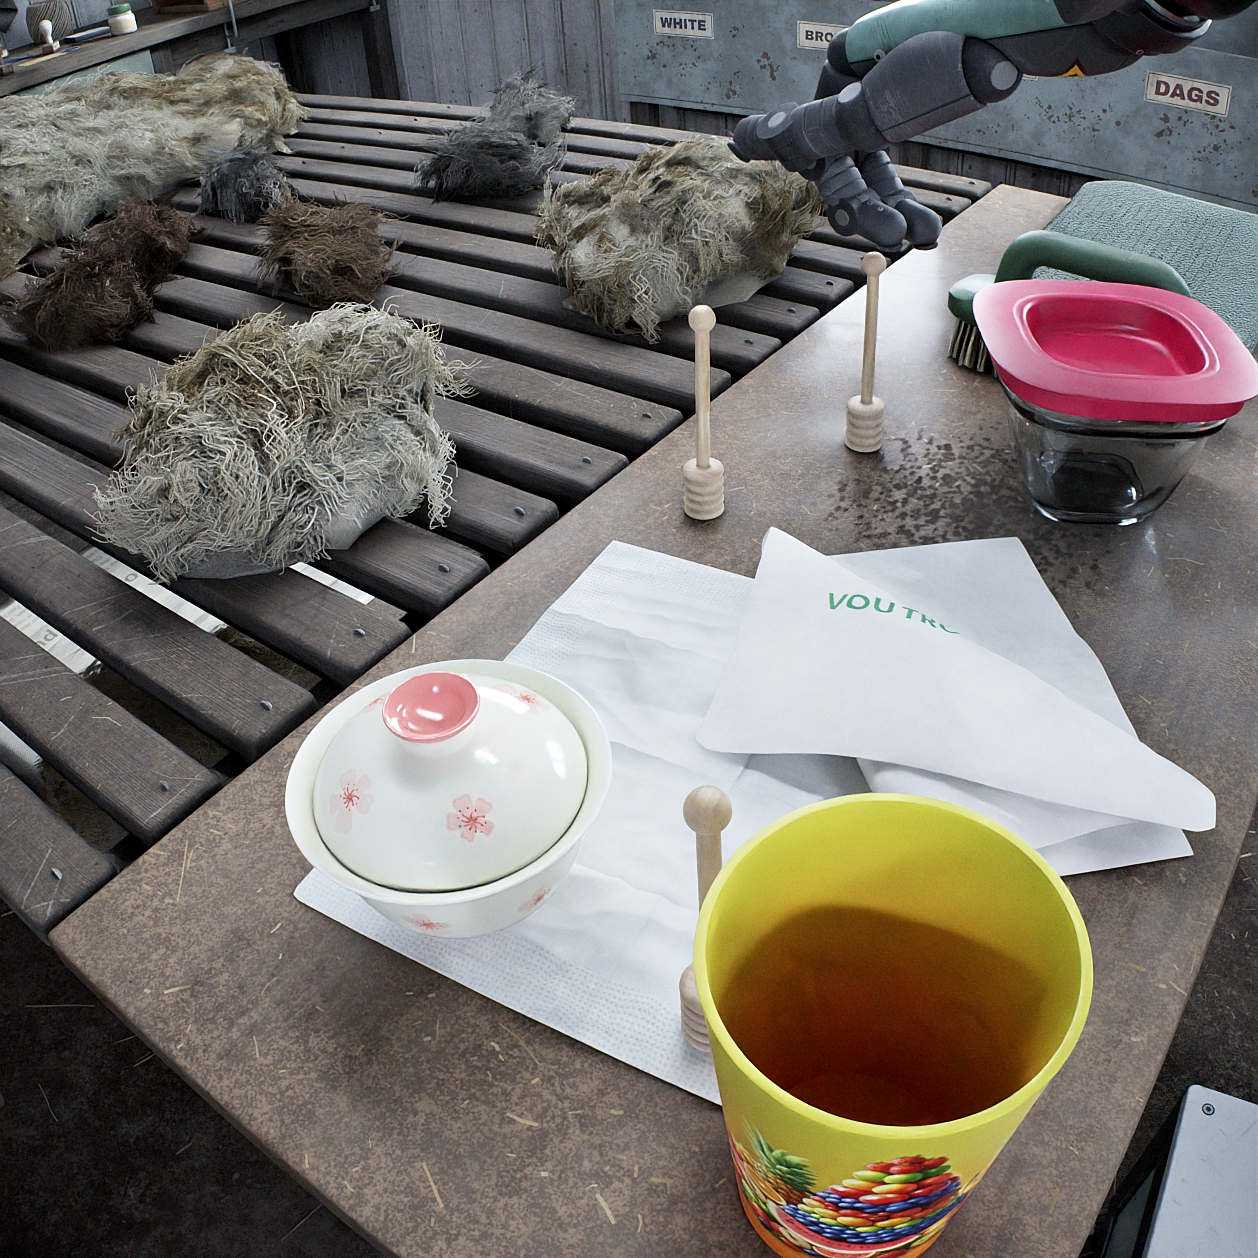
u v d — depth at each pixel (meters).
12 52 2.426
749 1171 0.249
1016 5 0.381
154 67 2.395
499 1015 0.350
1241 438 0.594
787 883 0.255
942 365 0.673
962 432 0.610
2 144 1.005
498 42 2.797
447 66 2.946
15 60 2.271
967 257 0.810
